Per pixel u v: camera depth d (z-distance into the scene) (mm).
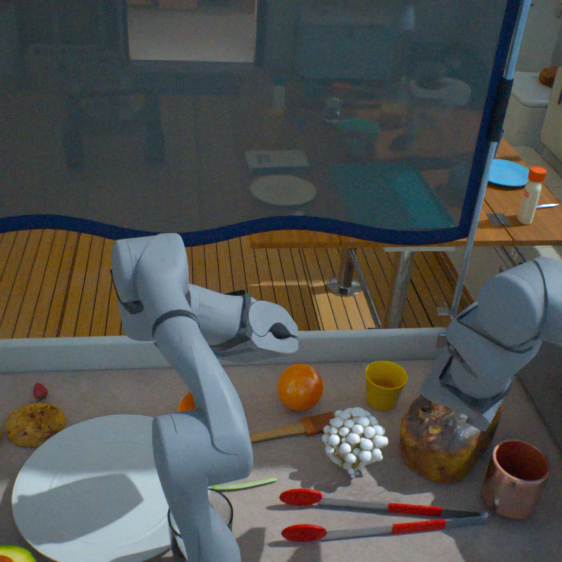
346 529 1036
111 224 1185
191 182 1136
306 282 3185
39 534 997
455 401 851
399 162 1166
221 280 3155
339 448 1104
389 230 1234
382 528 1045
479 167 1206
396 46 1072
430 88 1097
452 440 1100
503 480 1046
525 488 1036
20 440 1141
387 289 3182
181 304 678
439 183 1190
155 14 989
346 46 1091
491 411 847
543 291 652
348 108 1141
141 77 1037
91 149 1121
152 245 747
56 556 966
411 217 1218
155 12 988
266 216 1238
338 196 1224
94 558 973
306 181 1217
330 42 1091
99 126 1095
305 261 3325
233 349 935
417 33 1055
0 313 2865
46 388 1229
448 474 1117
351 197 1219
